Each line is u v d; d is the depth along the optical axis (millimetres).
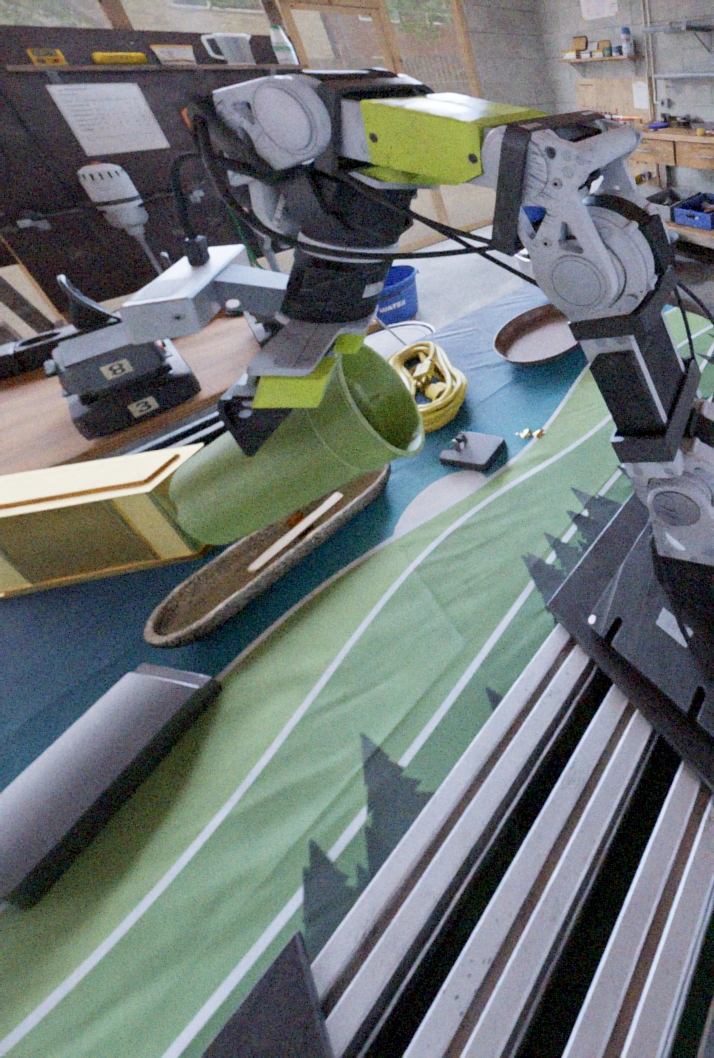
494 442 518
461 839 234
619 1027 189
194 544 407
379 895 219
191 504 256
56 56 1573
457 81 8054
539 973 200
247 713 310
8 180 1546
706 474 281
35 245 1643
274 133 226
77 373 486
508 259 2743
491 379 645
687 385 309
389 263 299
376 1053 200
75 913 236
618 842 252
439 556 407
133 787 275
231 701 316
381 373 373
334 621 361
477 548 413
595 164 209
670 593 300
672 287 289
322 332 265
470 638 347
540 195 211
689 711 272
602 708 280
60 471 398
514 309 838
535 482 478
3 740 301
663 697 281
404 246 2915
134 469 393
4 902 230
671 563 316
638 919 210
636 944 204
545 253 224
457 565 399
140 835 260
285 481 273
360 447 289
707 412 319
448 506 455
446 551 411
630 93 3152
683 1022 204
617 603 324
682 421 289
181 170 1929
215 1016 209
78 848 253
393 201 249
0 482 385
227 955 223
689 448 287
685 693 276
